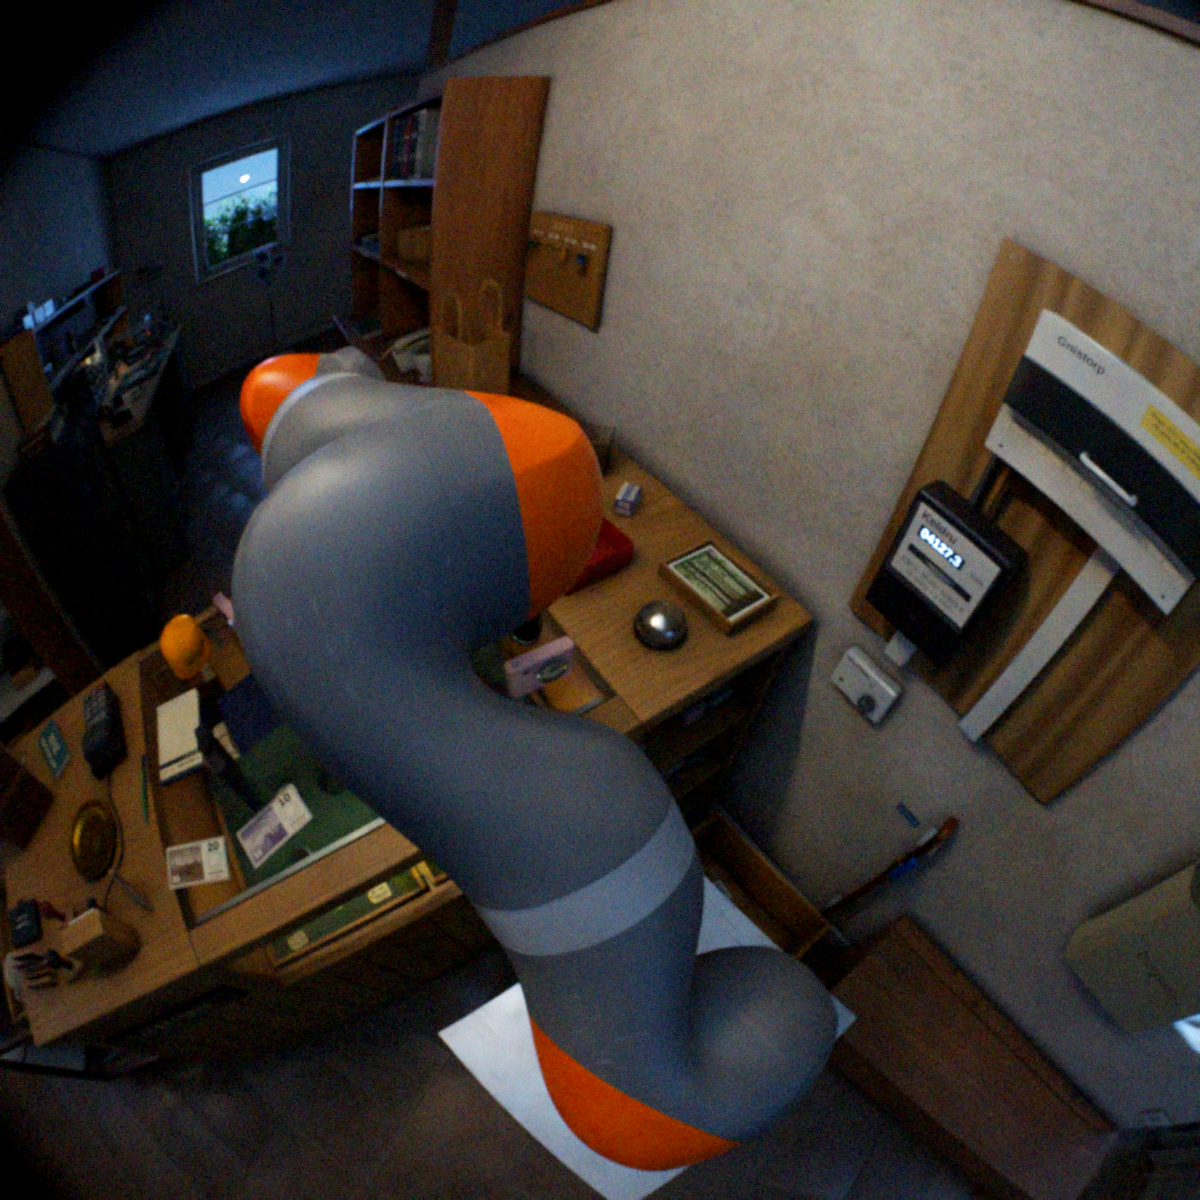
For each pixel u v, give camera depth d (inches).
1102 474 16.48
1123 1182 28.52
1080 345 15.71
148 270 74.29
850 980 40.67
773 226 26.85
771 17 15.30
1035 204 14.80
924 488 25.91
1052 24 6.31
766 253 28.47
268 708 28.19
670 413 42.90
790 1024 12.80
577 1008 10.39
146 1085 24.27
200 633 28.16
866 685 37.95
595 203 36.24
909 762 38.94
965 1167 32.45
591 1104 10.37
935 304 22.57
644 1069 10.40
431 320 46.04
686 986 11.38
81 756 21.06
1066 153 11.59
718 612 36.87
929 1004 39.24
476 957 52.36
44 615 38.25
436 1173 33.36
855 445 31.43
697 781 54.99
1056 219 14.50
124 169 39.76
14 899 11.85
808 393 32.16
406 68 74.93
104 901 15.96
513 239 44.31
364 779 8.76
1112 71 6.34
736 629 37.48
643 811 11.09
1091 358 15.60
